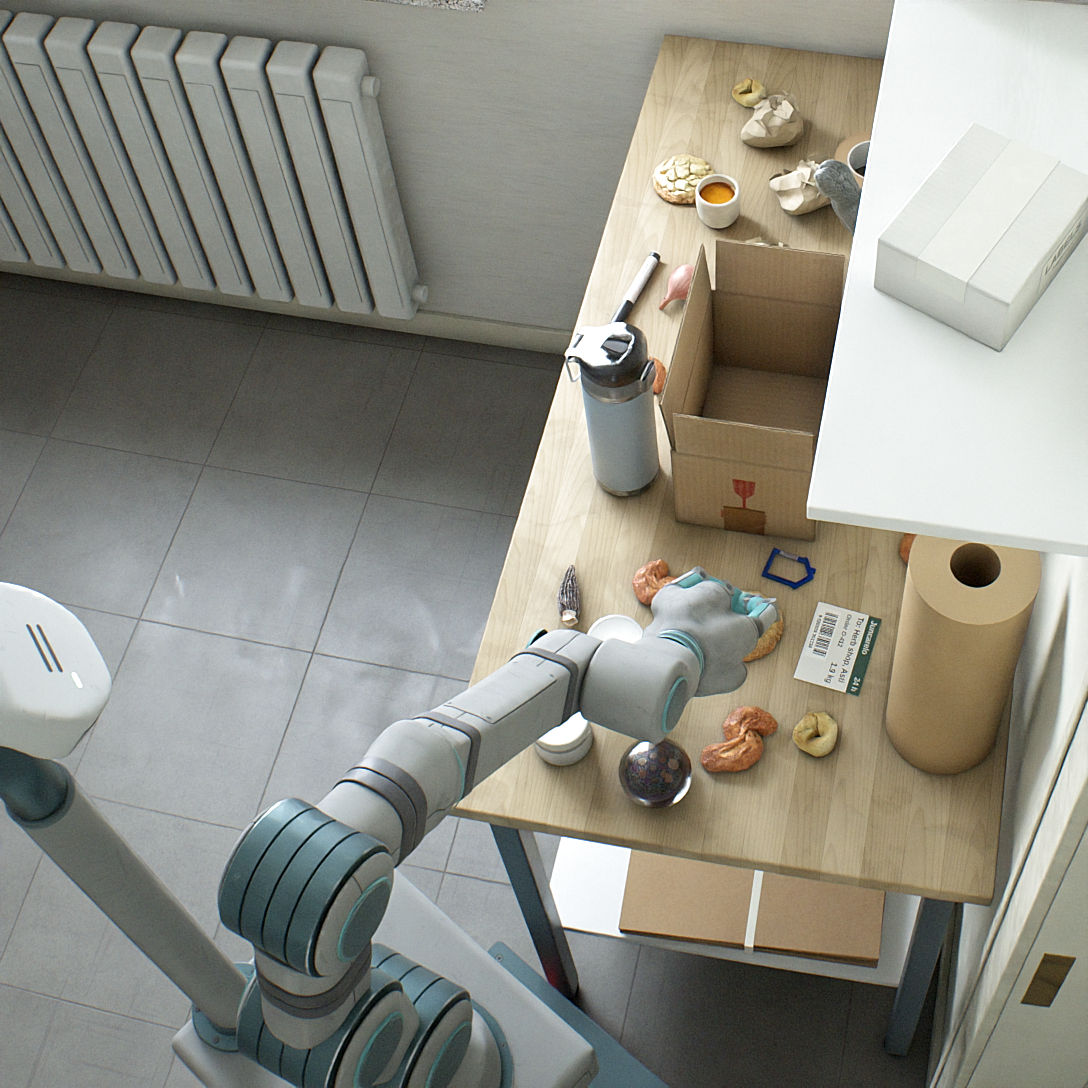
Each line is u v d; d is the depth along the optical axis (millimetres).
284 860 1085
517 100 2710
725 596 1625
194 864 2544
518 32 2592
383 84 2735
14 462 3041
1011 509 1328
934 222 1435
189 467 3039
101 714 2711
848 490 1340
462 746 1256
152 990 2409
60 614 1077
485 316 3182
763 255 1945
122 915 1264
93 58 2640
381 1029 1197
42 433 3085
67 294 3308
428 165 2872
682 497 1917
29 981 2409
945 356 1428
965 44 1685
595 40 2577
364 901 1092
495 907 2511
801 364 2079
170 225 2946
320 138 2699
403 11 2599
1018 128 1607
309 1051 1171
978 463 1357
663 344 2135
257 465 3044
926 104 1628
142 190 2914
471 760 1273
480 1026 1480
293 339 3237
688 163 2318
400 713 2725
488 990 1577
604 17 2537
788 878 2260
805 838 1710
